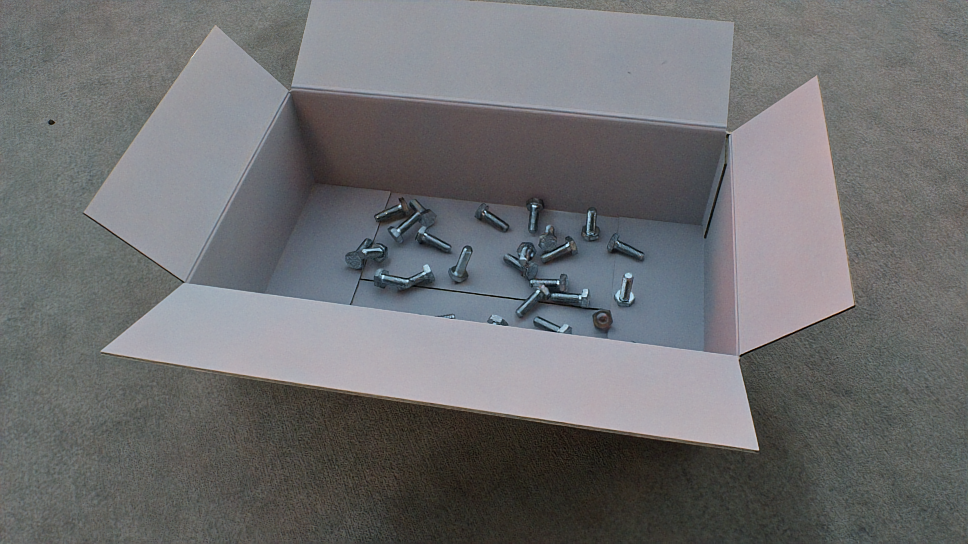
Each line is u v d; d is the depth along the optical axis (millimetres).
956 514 713
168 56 1224
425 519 728
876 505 722
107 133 1105
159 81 1181
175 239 724
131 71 1201
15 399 822
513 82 871
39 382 835
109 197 686
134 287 919
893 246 928
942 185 993
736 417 564
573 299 868
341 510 735
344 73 895
